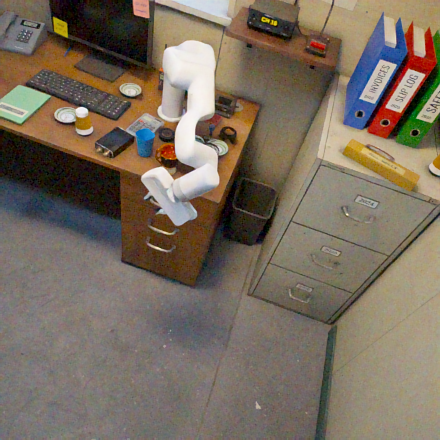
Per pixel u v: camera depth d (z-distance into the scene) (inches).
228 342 76.31
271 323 80.57
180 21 70.19
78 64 73.26
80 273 79.36
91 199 91.44
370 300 67.29
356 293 72.17
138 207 67.03
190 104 47.11
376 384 54.87
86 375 67.77
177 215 49.71
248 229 86.93
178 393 68.81
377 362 56.87
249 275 86.77
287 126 79.55
